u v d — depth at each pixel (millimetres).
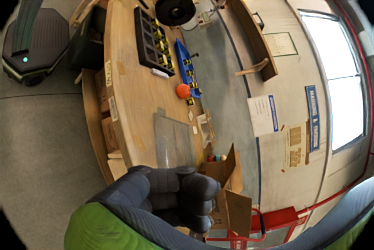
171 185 61
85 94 599
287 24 610
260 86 810
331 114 557
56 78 493
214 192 52
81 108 706
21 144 212
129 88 248
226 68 876
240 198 316
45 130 404
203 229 53
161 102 374
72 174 524
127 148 214
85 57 564
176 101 488
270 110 801
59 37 330
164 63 376
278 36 674
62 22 310
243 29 769
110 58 203
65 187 437
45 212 211
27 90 269
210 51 894
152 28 354
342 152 529
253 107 844
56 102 501
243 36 783
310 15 498
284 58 699
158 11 400
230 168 397
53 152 433
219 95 926
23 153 215
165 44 439
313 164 690
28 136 273
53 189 347
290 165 781
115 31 211
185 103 586
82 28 437
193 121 646
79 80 648
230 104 908
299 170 751
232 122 921
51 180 359
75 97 659
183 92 476
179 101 518
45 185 303
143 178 57
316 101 634
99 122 683
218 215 404
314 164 685
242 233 338
